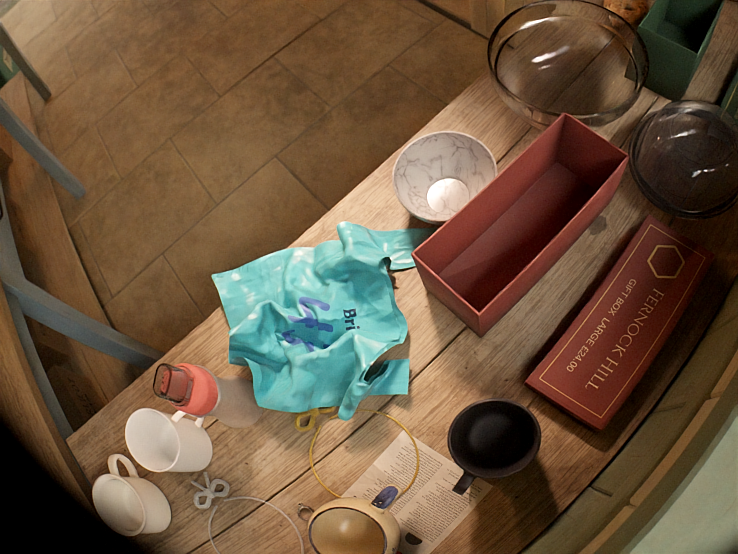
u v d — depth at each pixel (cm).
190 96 200.9
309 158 175.9
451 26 213.7
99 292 141.1
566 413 47.2
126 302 139.1
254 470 43.3
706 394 33.0
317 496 41.5
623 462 38.7
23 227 128.6
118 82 211.5
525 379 50.6
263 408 49.1
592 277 58.1
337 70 202.6
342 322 54.9
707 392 33.1
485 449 44.7
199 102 198.1
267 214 161.7
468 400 49.5
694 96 74.8
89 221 161.2
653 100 75.1
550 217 63.8
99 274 146.0
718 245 58.3
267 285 59.9
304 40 216.2
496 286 58.4
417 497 41.5
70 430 50.6
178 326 134.4
